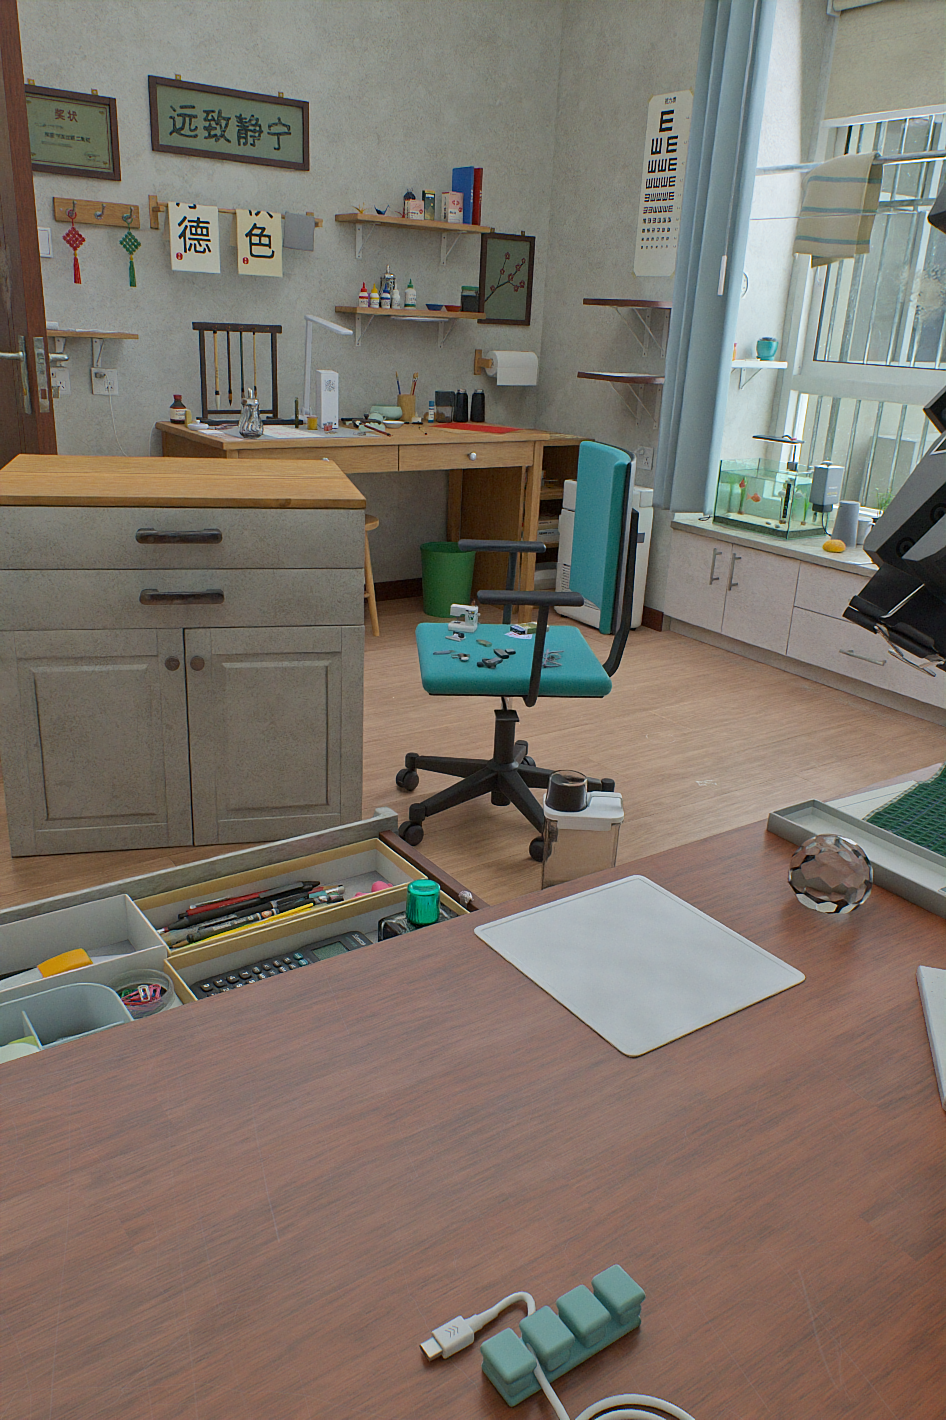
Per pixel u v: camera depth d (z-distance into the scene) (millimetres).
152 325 3755
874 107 3767
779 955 766
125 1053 634
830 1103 622
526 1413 439
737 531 4042
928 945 788
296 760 2456
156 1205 529
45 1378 444
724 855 906
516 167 4370
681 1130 595
